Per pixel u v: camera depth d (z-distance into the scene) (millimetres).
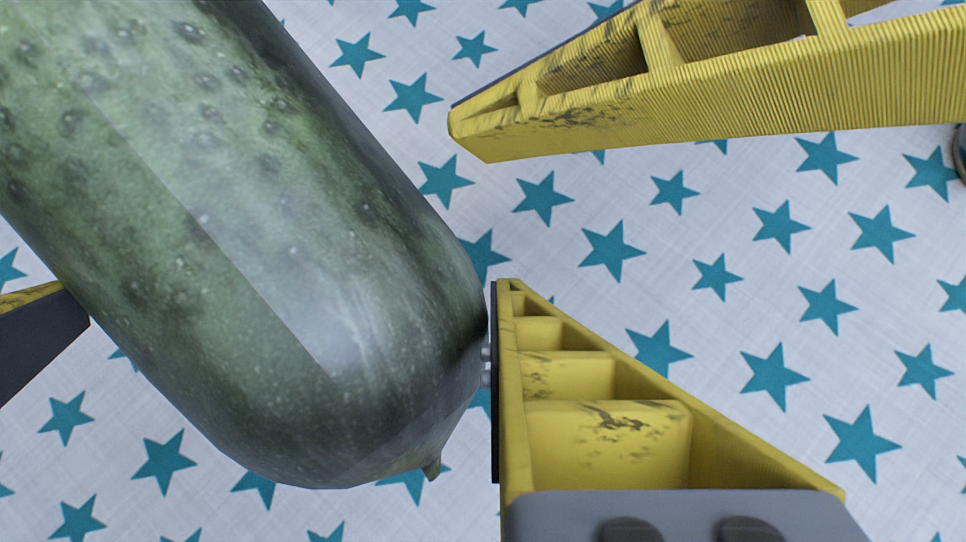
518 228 399
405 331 104
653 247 391
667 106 76
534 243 395
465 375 114
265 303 98
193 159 97
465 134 87
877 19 441
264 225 99
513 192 408
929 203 393
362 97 438
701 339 370
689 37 79
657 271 386
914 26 60
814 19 65
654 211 399
